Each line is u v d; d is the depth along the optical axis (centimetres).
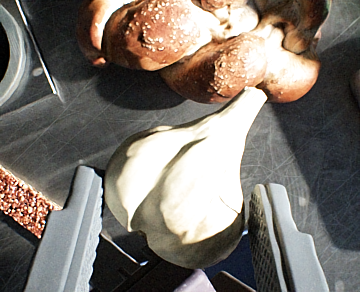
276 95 47.7
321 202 50.0
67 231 17.9
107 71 51.7
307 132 50.5
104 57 47.7
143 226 21.6
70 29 52.2
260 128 50.7
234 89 45.4
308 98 50.7
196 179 19.8
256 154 50.5
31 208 50.0
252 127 50.7
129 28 45.3
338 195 49.9
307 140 50.4
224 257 22.3
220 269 49.7
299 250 18.5
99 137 51.3
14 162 51.5
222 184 20.7
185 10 44.8
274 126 50.7
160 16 44.5
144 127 51.2
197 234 20.3
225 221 20.4
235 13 46.0
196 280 24.7
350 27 51.0
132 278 26.7
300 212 50.0
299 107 50.7
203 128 21.4
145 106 51.3
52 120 51.7
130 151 20.7
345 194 49.9
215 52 45.2
